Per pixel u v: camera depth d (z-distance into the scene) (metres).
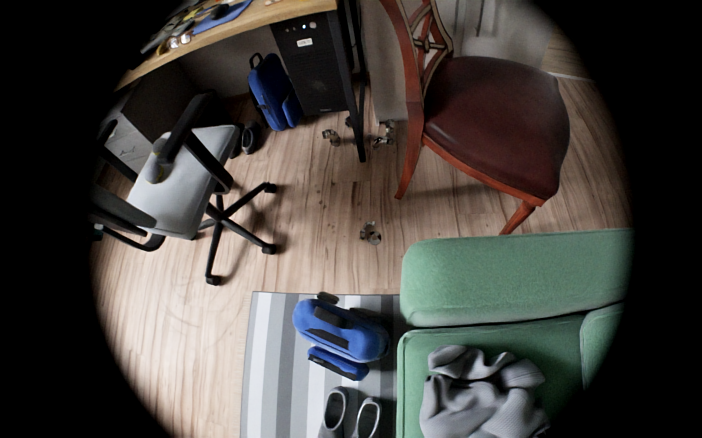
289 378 0.866
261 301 1.009
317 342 0.571
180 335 0.994
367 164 1.221
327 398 0.775
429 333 0.512
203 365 0.925
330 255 1.056
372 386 0.820
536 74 0.626
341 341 0.547
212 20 0.681
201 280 1.096
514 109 0.568
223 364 0.920
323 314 0.526
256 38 1.231
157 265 1.173
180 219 0.675
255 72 1.076
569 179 1.028
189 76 1.405
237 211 1.226
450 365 0.395
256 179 1.293
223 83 1.497
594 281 0.324
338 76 0.862
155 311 1.062
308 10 0.576
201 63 1.332
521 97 0.582
